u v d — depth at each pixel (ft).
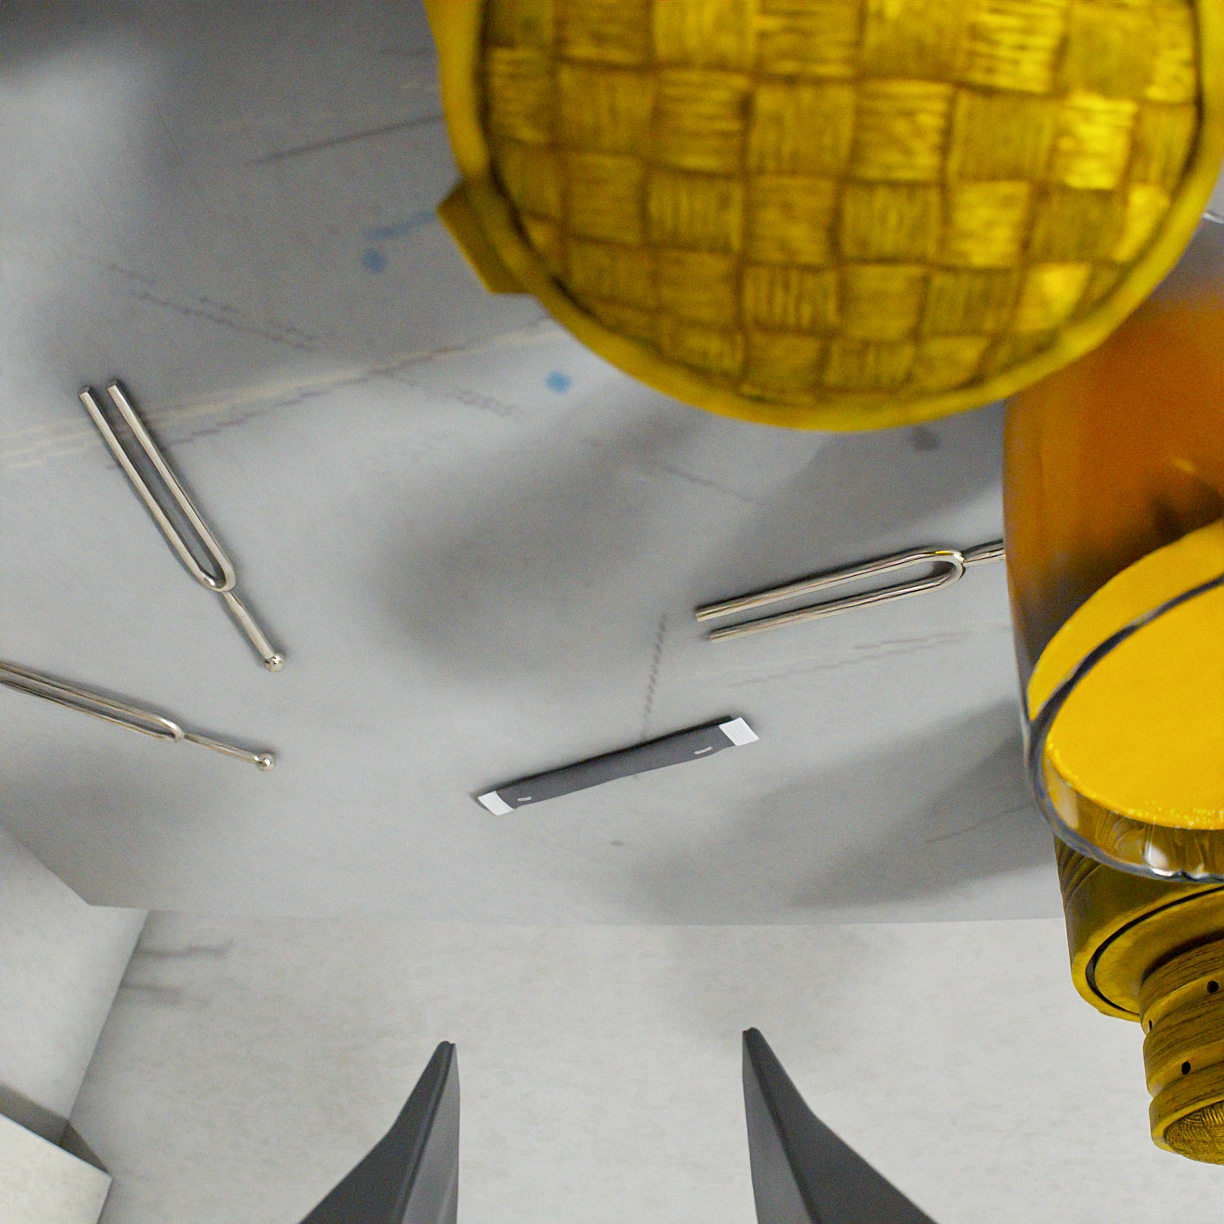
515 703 1.171
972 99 0.235
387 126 0.705
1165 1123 0.795
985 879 1.320
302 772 1.340
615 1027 1.774
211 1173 1.738
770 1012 1.728
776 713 1.125
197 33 0.663
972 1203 1.437
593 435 0.886
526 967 1.893
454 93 0.276
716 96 0.244
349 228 0.769
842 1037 1.667
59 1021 1.886
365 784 1.340
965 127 0.240
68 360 0.892
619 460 0.902
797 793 1.228
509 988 1.872
